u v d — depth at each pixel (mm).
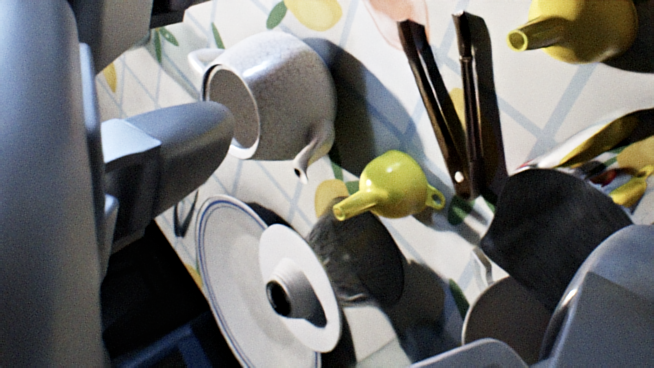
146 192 144
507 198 324
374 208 524
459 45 452
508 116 452
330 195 641
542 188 353
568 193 372
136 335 1631
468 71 460
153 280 1598
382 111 552
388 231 585
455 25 450
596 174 282
